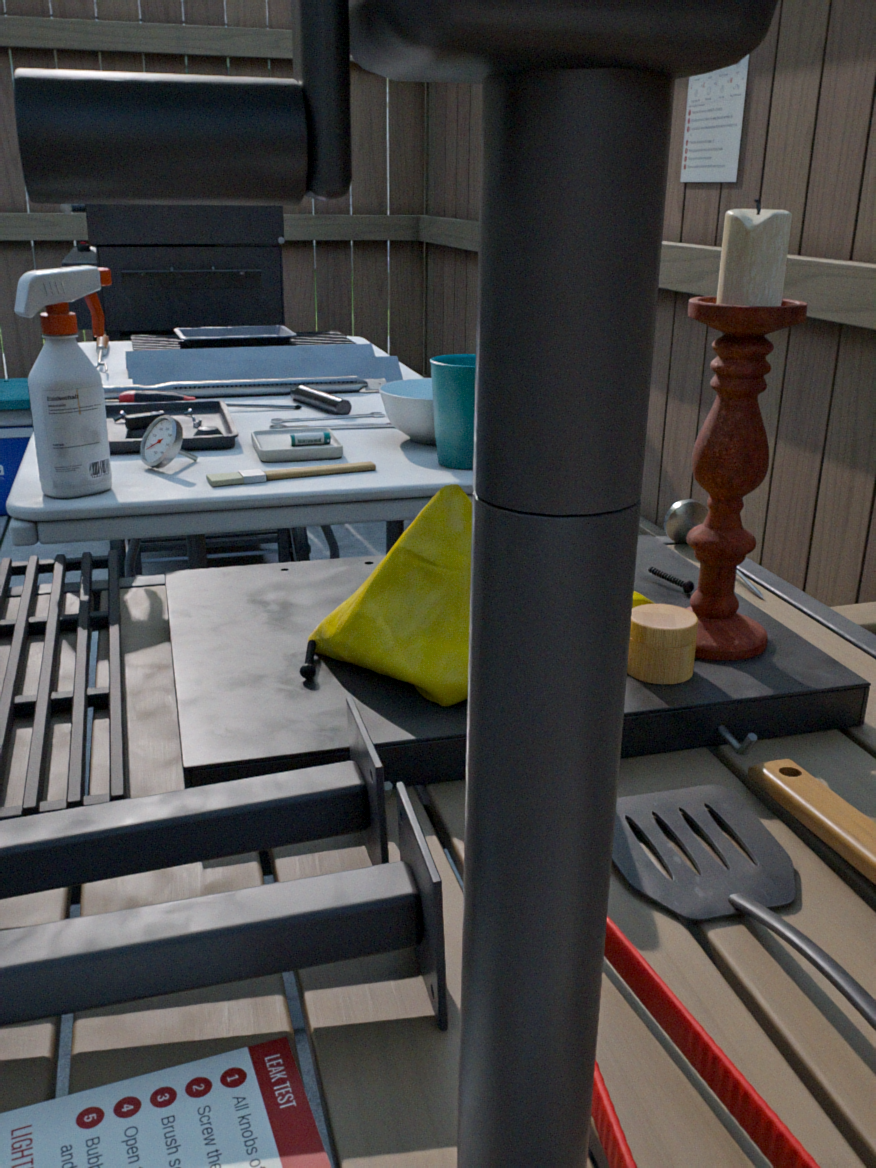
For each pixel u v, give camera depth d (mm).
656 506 2363
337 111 191
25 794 573
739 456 673
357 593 683
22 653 752
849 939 493
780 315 632
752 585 915
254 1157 377
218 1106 397
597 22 180
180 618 764
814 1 1687
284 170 191
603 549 227
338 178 195
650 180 205
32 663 765
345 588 825
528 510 223
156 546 2858
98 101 180
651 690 663
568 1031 273
